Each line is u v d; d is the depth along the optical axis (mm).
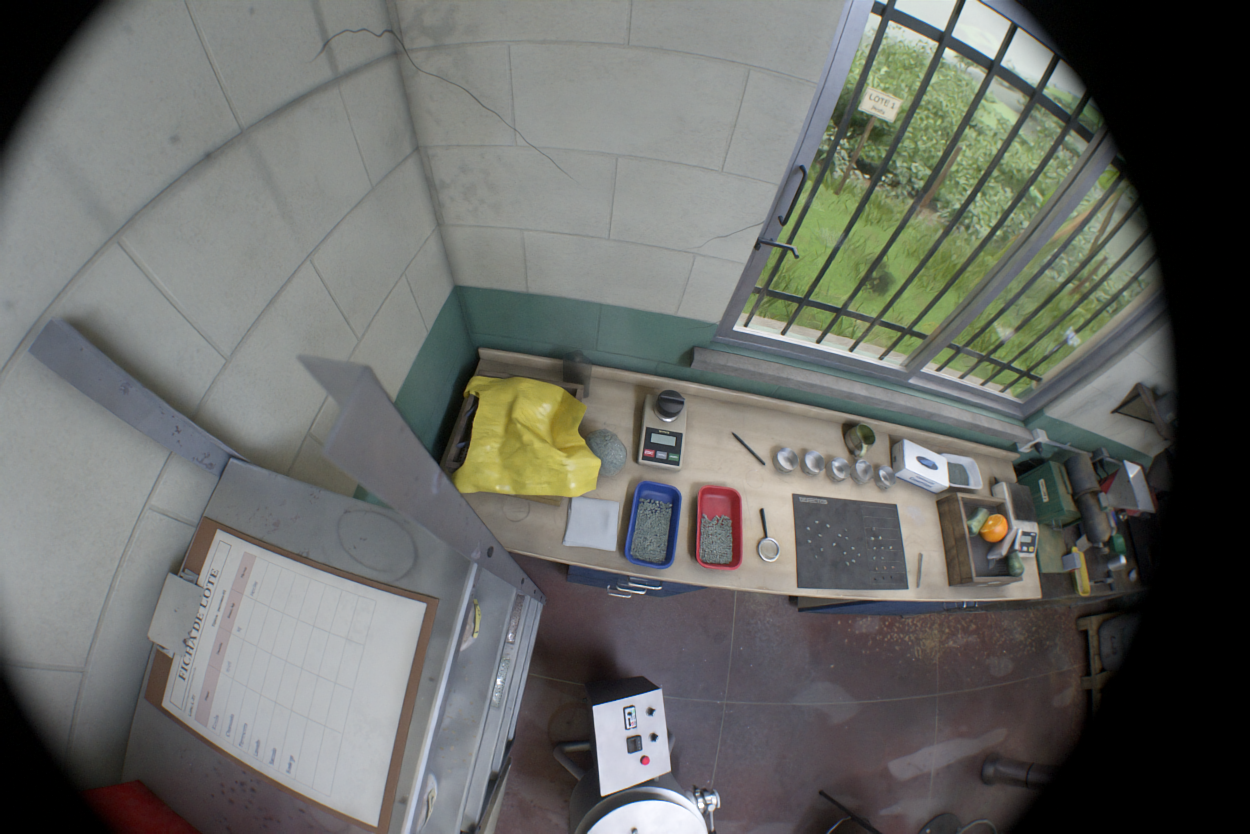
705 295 874
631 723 917
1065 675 1087
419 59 510
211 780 200
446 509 223
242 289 379
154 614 259
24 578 143
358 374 127
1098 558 815
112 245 208
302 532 340
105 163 174
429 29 462
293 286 465
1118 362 513
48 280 157
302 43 322
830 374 990
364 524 348
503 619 598
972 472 1003
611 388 1198
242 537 330
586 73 507
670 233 752
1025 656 1244
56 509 182
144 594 273
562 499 1015
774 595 1649
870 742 1209
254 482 366
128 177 201
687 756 1288
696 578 901
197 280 313
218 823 177
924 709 1241
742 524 971
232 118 284
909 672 1361
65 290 175
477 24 453
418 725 256
